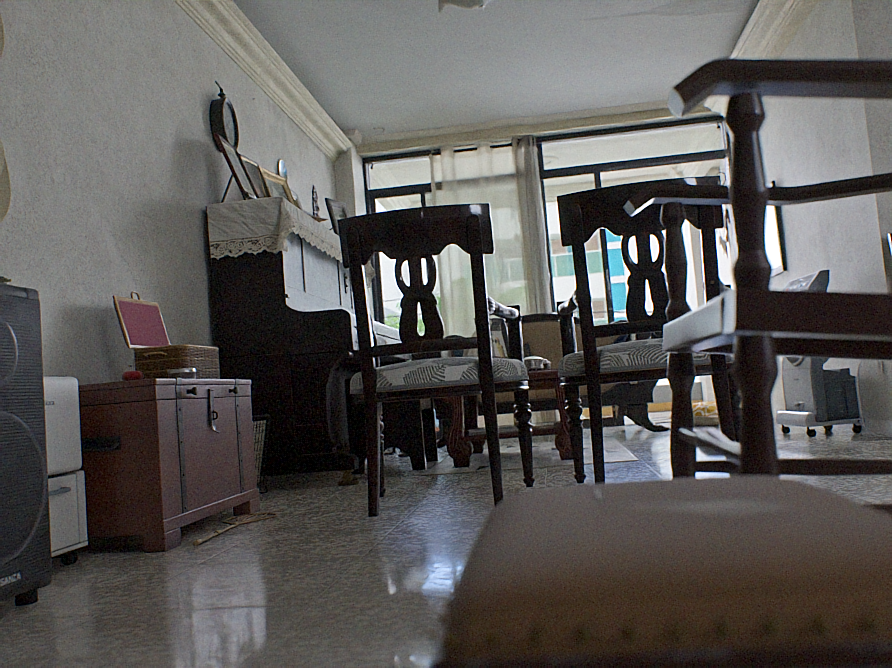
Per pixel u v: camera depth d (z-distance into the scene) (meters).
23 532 1.653
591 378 2.545
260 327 3.639
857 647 0.399
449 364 2.594
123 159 3.061
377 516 2.553
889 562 0.421
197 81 3.819
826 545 0.444
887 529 0.465
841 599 0.409
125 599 1.674
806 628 0.407
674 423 1.307
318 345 3.600
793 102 4.717
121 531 2.243
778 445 3.753
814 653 0.400
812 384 4.043
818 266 4.547
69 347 2.607
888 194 3.692
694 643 0.412
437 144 6.415
